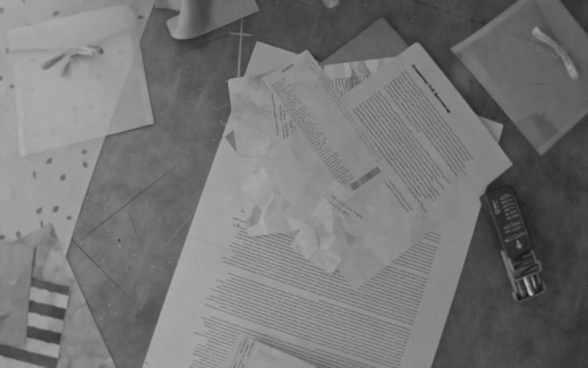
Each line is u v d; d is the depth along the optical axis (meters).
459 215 0.724
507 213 0.699
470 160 0.730
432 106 0.736
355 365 0.700
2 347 0.694
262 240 0.718
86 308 0.705
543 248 0.720
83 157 0.728
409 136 0.731
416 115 0.734
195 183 0.727
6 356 0.692
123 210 0.722
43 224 0.717
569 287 0.714
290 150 0.728
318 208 0.718
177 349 0.701
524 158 0.734
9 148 0.729
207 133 0.735
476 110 0.741
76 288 0.708
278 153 0.727
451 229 0.722
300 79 0.739
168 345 0.701
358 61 0.743
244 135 0.730
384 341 0.704
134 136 0.733
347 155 0.727
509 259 0.696
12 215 0.718
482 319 0.709
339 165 0.725
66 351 0.698
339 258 0.712
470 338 0.706
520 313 0.710
